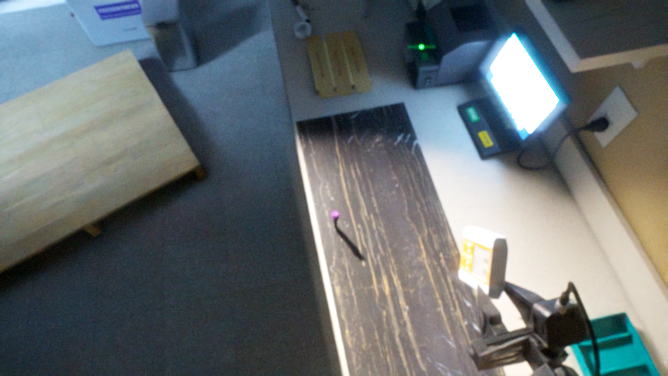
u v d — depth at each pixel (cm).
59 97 231.3
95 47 266.6
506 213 104.8
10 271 196.2
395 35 136.3
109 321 183.7
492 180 109.4
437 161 112.7
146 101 228.1
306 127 119.3
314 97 124.7
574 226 102.5
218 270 193.4
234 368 173.0
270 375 171.3
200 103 241.9
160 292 189.3
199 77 251.6
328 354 174.5
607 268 97.3
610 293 94.5
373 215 105.4
